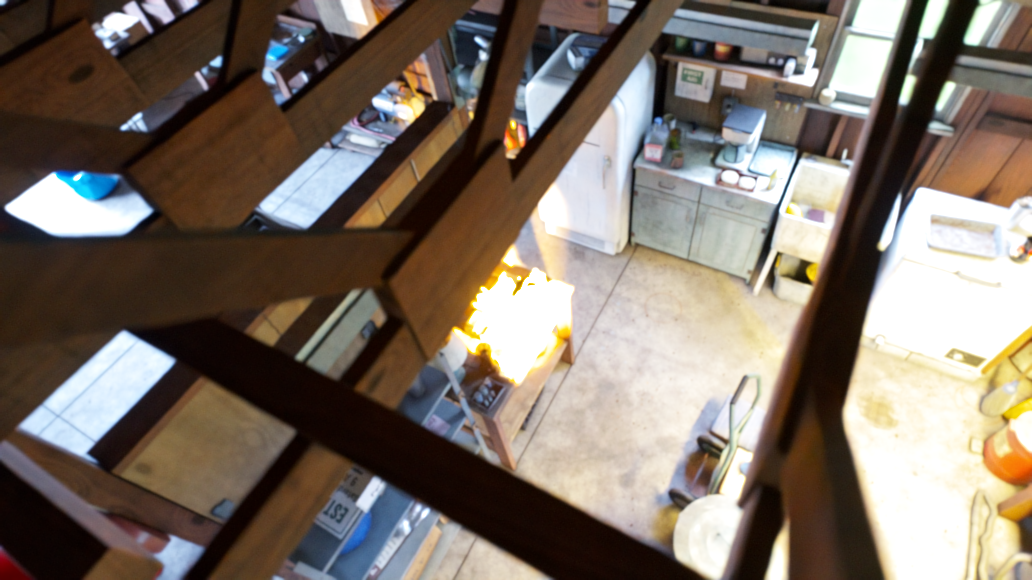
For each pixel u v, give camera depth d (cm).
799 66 317.4
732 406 236.1
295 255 66.5
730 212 370.5
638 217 417.4
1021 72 204.5
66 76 142.4
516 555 68.2
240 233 60.4
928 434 341.9
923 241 311.7
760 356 382.7
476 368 297.7
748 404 346.6
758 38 237.0
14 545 91.1
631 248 449.1
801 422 60.7
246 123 122.0
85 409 408.2
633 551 67.2
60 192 557.0
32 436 143.4
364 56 146.7
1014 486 320.7
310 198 520.0
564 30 400.0
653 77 362.5
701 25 245.4
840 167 359.3
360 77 147.9
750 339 391.0
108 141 100.9
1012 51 207.9
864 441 342.8
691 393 371.5
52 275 44.8
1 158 88.6
